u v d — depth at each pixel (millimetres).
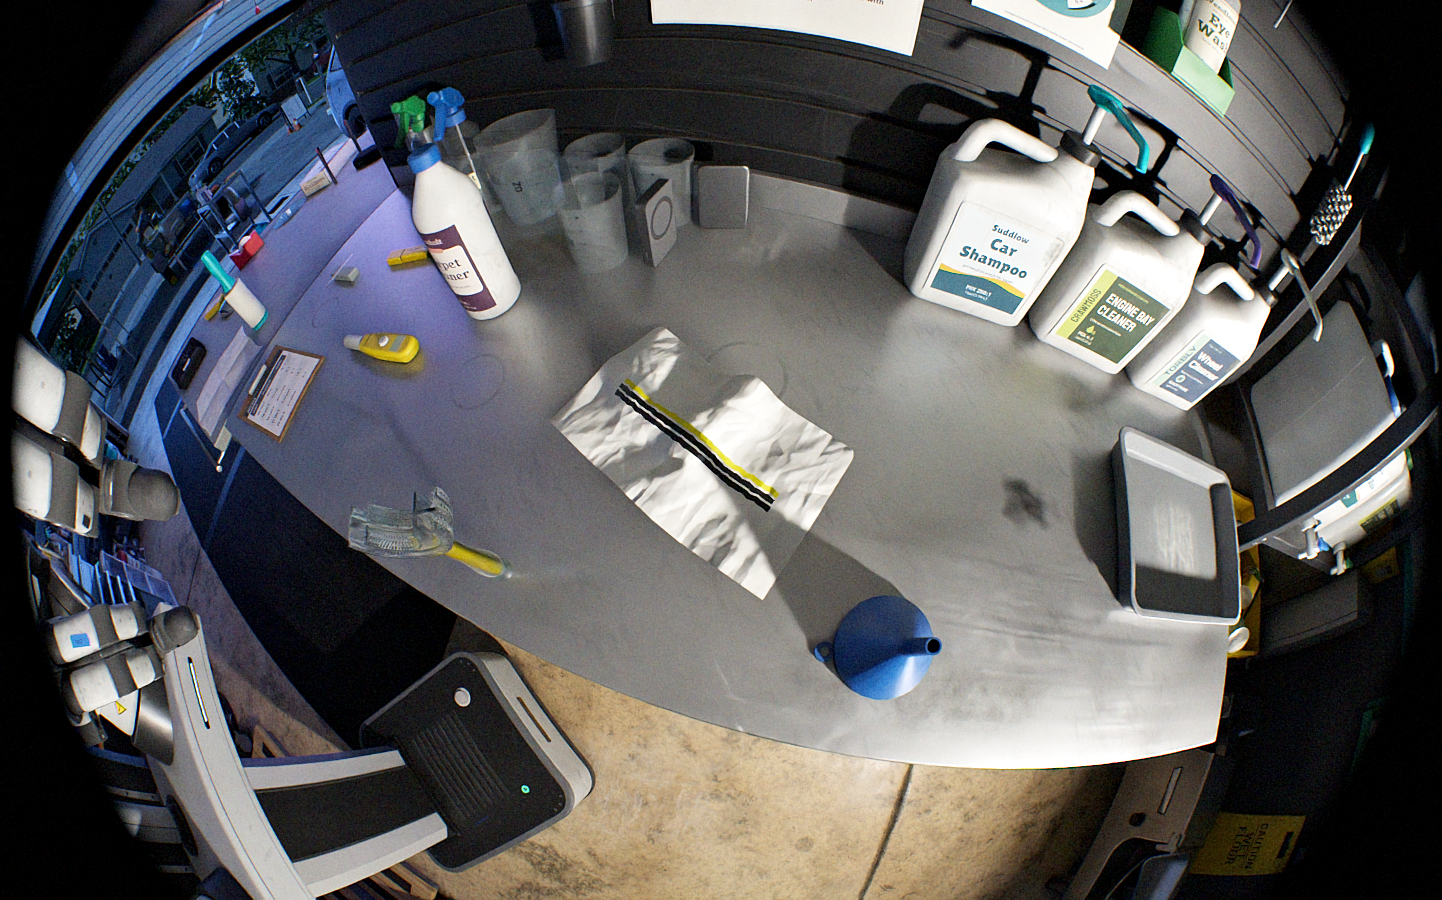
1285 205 166
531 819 692
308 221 728
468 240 392
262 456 405
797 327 488
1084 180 303
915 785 930
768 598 358
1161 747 244
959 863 778
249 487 1276
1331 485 153
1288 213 169
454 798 689
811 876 808
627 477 396
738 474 404
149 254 2192
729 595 359
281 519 1226
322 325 512
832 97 424
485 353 473
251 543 1158
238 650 928
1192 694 265
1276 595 427
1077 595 346
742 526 384
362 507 383
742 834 883
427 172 321
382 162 820
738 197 518
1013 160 351
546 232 572
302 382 456
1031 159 339
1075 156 292
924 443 424
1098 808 769
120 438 1200
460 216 365
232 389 485
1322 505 168
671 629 346
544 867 791
